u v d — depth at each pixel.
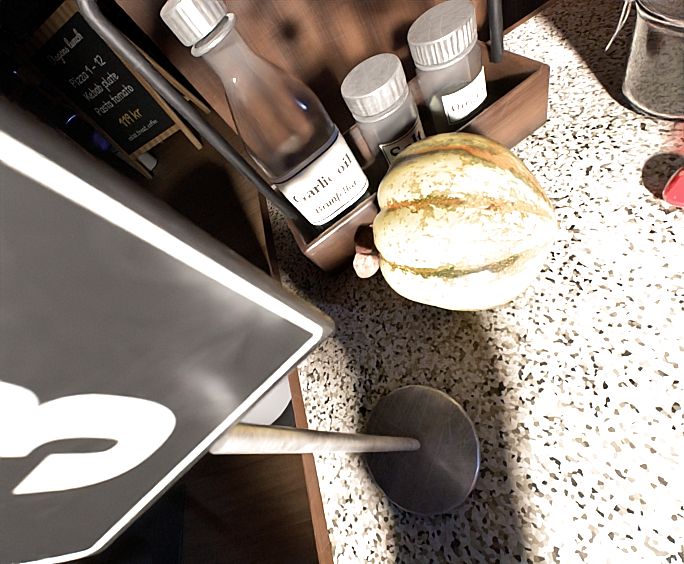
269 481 0.983
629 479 0.136
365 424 0.197
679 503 0.126
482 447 0.165
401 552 0.161
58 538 0.051
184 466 0.058
